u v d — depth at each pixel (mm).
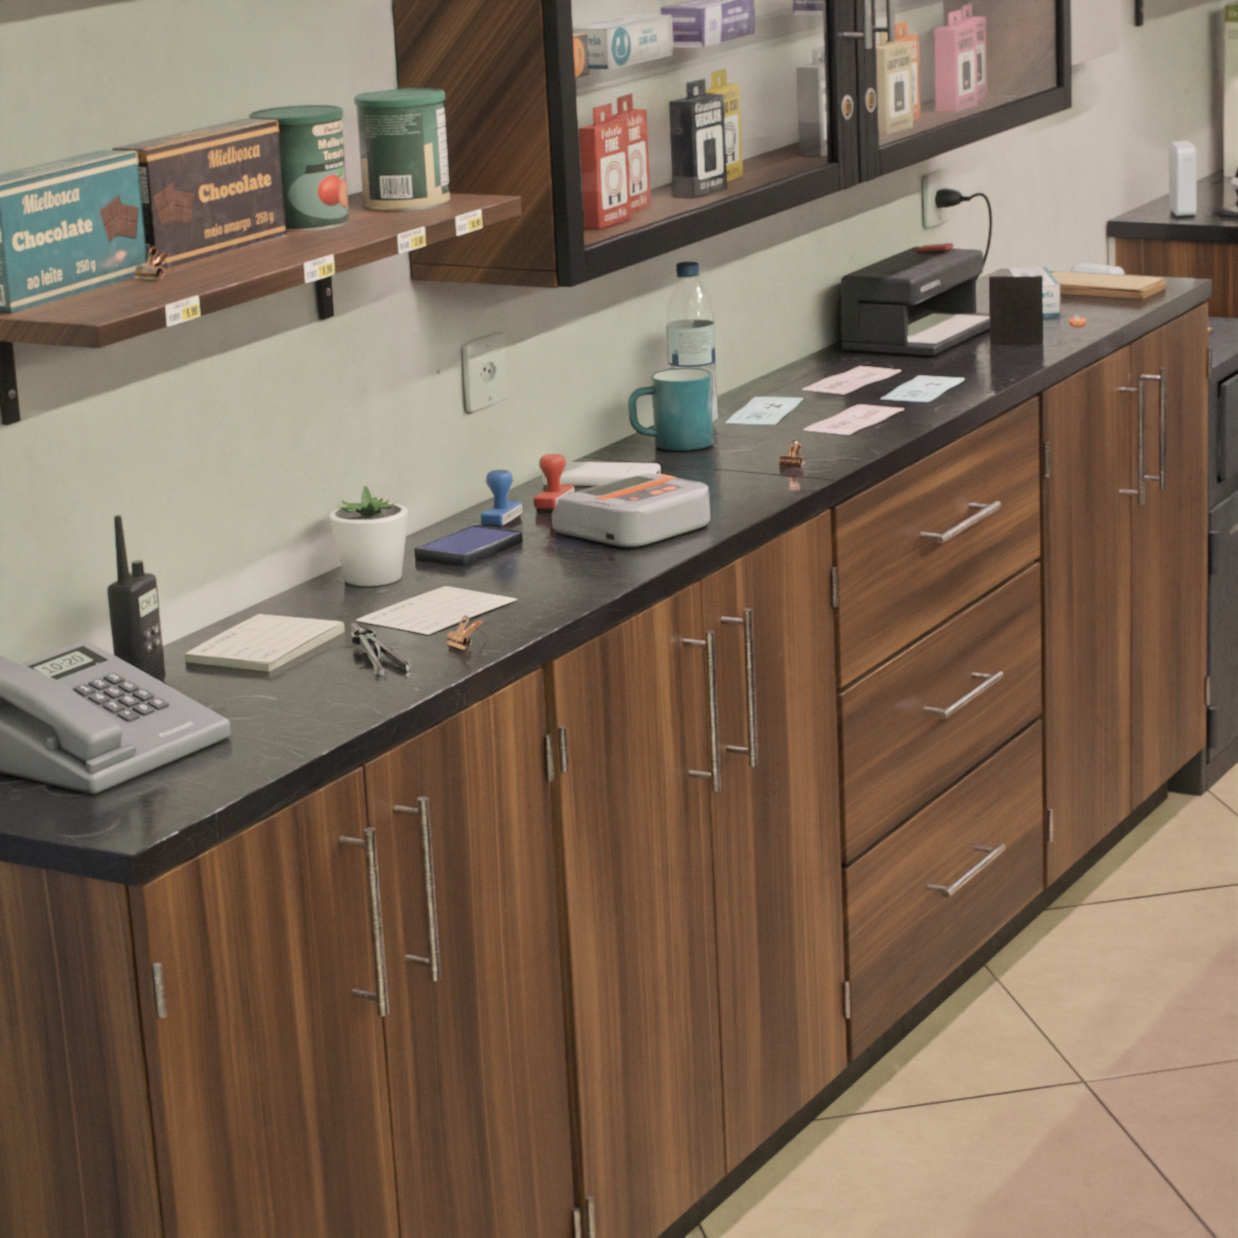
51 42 3037
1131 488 4742
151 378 3229
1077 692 4630
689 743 3564
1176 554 4951
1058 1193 3900
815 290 4558
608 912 3438
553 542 3608
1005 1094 4180
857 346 4538
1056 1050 4312
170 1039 2759
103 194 2991
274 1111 2912
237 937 2832
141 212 3047
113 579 3209
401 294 3617
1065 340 4558
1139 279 4896
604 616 3357
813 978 3923
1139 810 5125
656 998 3558
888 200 4745
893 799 4082
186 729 2938
